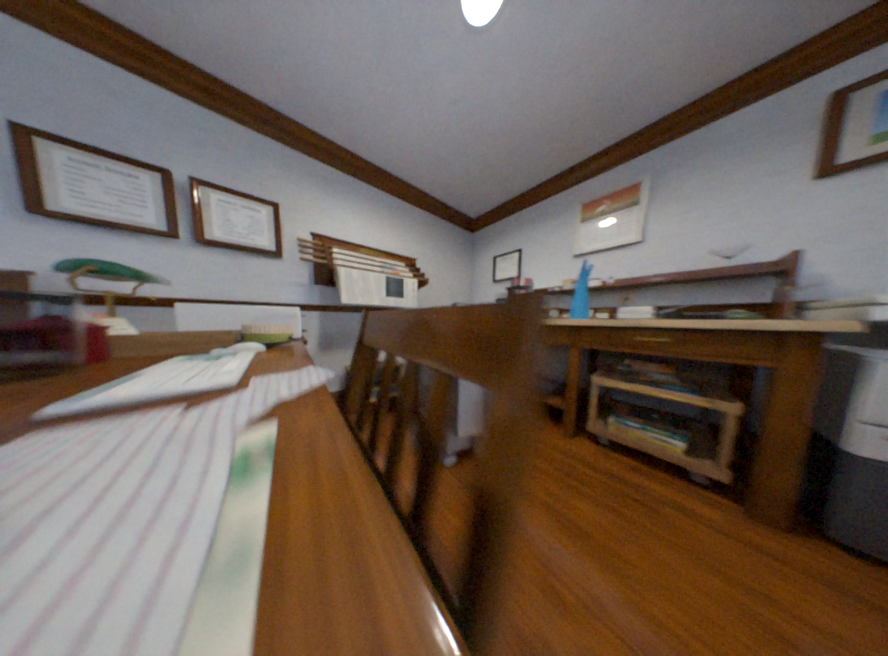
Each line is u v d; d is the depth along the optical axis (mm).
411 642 56
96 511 89
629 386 850
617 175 1234
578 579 468
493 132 1108
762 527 590
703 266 996
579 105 965
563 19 689
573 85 883
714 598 438
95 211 745
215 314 691
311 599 64
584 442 994
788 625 400
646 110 985
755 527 590
